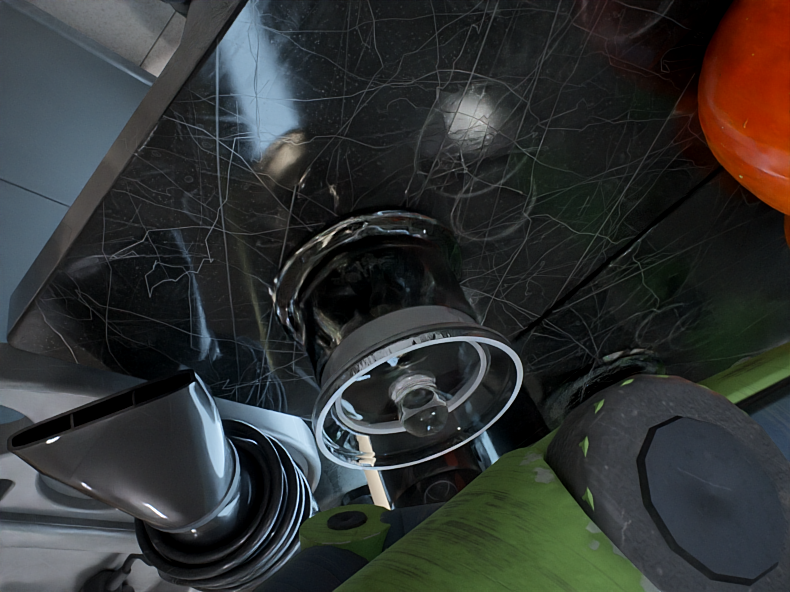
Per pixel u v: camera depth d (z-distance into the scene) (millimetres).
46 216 646
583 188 354
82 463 294
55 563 522
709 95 279
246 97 257
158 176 270
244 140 270
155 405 286
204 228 296
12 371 339
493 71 283
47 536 439
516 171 330
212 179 279
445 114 291
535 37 277
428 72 274
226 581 363
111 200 271
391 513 95
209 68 244
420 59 268
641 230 397
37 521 431
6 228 598
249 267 321
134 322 324
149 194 274
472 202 336
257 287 332
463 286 383
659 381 52
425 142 299
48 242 307
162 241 294
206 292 324
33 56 832
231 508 357
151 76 1025
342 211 314
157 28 1070
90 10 1021
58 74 844
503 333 431
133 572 574
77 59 907
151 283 309
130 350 337
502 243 366
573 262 399
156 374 356
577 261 400
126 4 1030
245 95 256
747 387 61
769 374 63
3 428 394
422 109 286
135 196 273
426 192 321
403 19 253
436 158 308
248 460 386
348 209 314
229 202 290
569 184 349
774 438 55
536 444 58
